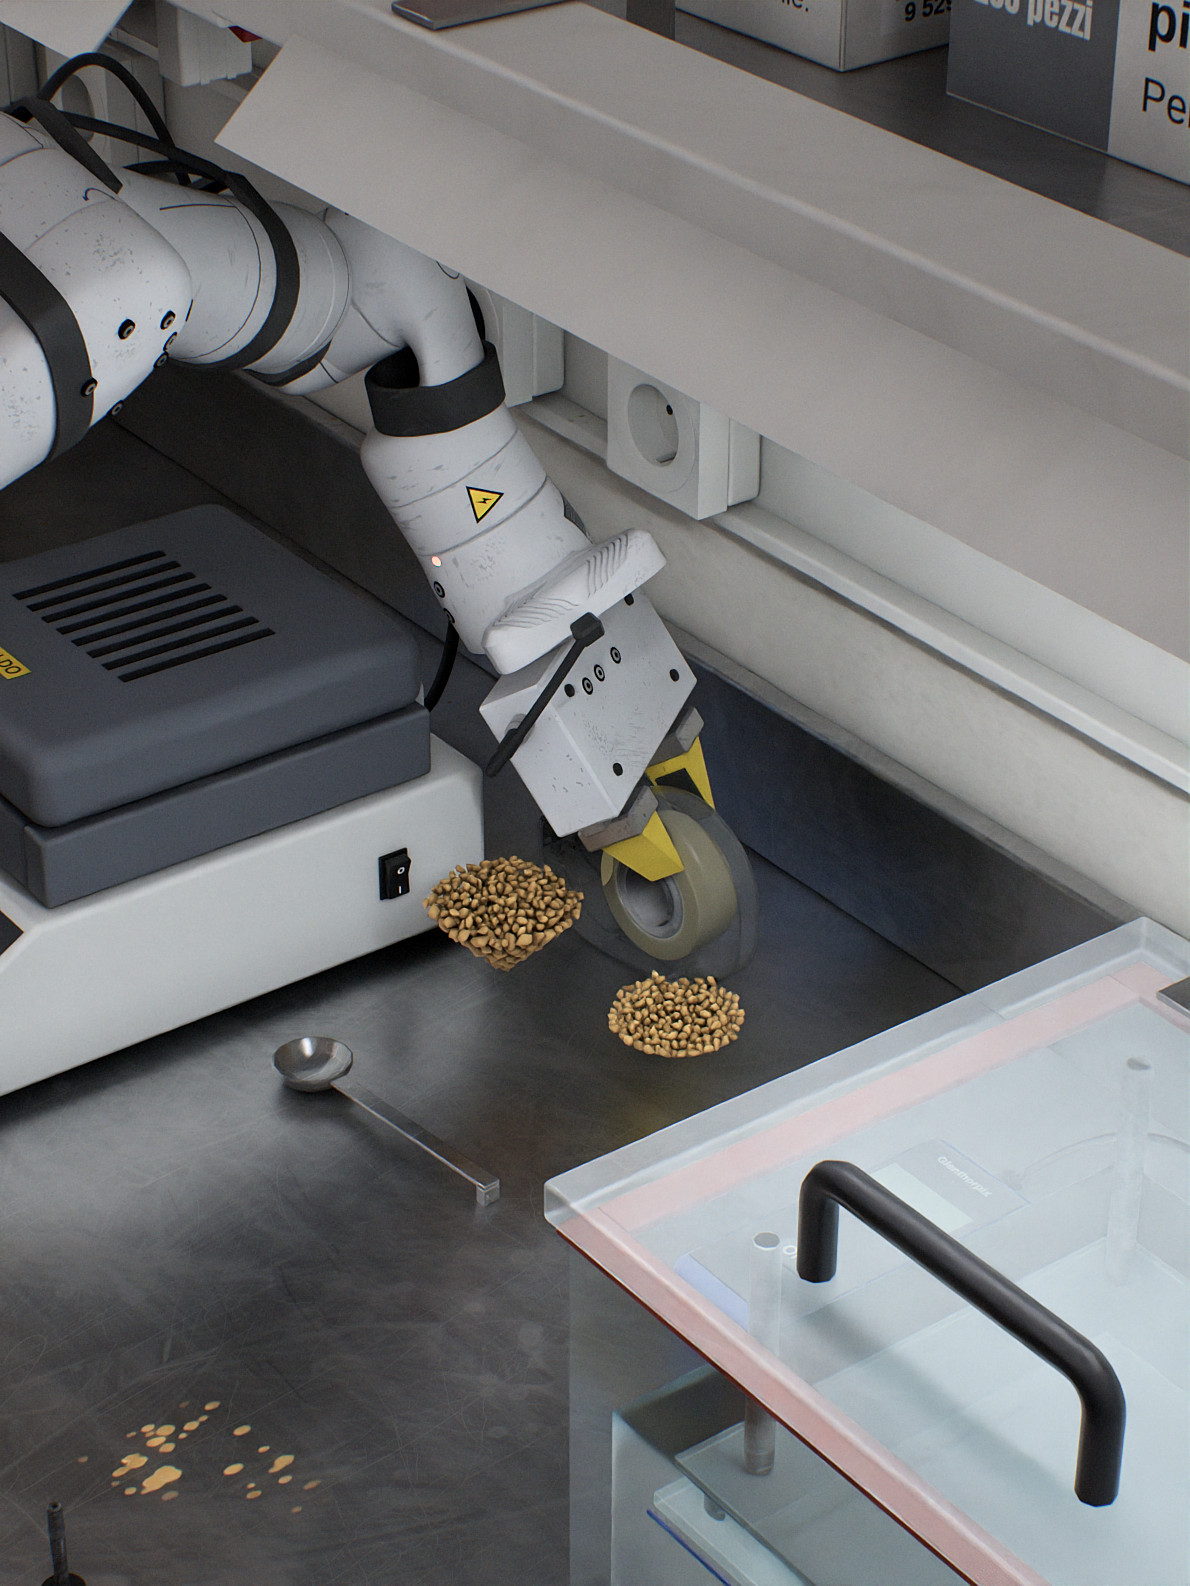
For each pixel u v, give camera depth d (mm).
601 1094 1549
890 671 1620
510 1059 1572
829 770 1654
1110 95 1016
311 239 1395
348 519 1969
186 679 1537
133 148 2006
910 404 886
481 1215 1471
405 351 1550
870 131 970
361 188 1053
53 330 1153
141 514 2067
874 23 1090
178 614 1591
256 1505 1314
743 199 939
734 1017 1475
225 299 1338
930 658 1591
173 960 1557
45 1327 1406
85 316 1162
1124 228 974
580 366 1735
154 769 1511
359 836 1595
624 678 1570
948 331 885
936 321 888
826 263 918
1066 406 856
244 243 1341
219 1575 1281
